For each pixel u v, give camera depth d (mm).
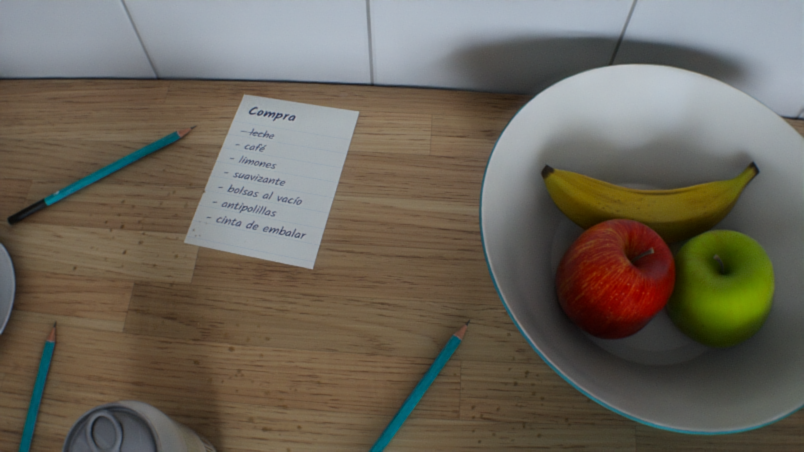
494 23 477
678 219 436
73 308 449
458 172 506
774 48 468
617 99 464
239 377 428
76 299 453
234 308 451
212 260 469
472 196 496
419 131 525
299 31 498
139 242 475
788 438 404
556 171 442
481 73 530
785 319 407
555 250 462
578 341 418
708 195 440
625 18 460
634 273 374
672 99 462
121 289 457
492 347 439
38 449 399
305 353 436
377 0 464
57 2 472
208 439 407
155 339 439
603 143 478
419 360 435
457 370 431
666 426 329
